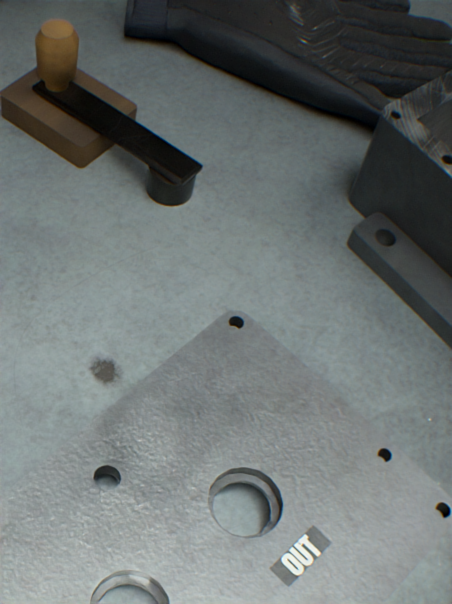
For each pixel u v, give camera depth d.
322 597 0.327
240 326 0.384
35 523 0.341
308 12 0.475
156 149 0.421
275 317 0.403
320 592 0.327
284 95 0.467
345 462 0.350
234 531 0.359
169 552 0.335
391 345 0.396
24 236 0.424
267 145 0.450
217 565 0.333
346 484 0.346
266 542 0.336
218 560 0.334
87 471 0.350
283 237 0.423
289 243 0.422
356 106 0.442
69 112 0.436
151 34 0.477
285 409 0.361
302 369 0.369
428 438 0.376
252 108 0.462
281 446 0.354
